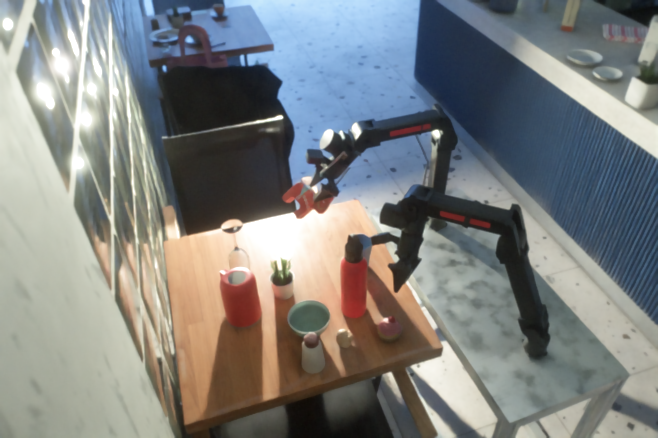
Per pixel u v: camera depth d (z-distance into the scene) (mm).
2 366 406
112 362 751
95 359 668
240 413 1310
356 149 1533
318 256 1698
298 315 1471
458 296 1609
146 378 978
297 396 1347
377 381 1753
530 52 2635
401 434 2023
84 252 734
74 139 850
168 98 2479
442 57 3594
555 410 1367
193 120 2563
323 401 1639
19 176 541
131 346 908
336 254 1706
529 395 1357
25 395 436
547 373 1406
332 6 5613
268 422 1587
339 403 1635
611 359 1439
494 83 3078
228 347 1433
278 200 2299
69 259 653
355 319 1506
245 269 1443
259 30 3145
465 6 3109
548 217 2889
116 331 820
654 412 2094
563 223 2750
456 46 3389
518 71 2832
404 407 2108
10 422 398
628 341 2352
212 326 1486
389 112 3899
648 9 3770
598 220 2493
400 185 3222
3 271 448
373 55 4665
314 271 1648
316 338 1323
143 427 858
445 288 1633
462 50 3329
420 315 1517
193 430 1289
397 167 3366
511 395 1356
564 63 2440
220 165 2161
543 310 1374
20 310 465
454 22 3351
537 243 2833
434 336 1461
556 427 2046
